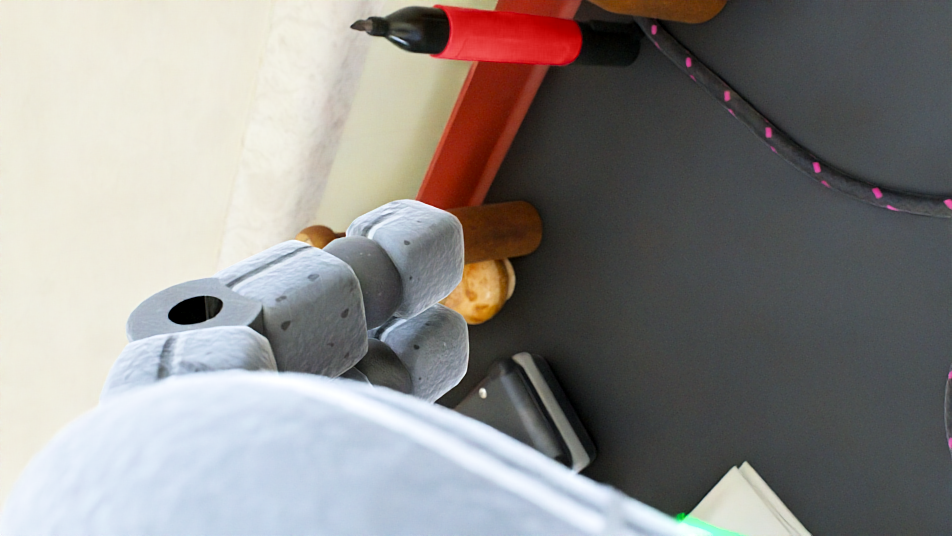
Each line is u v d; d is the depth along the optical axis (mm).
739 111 300
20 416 472
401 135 467
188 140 389
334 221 493
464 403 418
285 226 447
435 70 442
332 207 481
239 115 395
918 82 254
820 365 294
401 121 458
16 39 307
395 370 115
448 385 125
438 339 120
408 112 456
